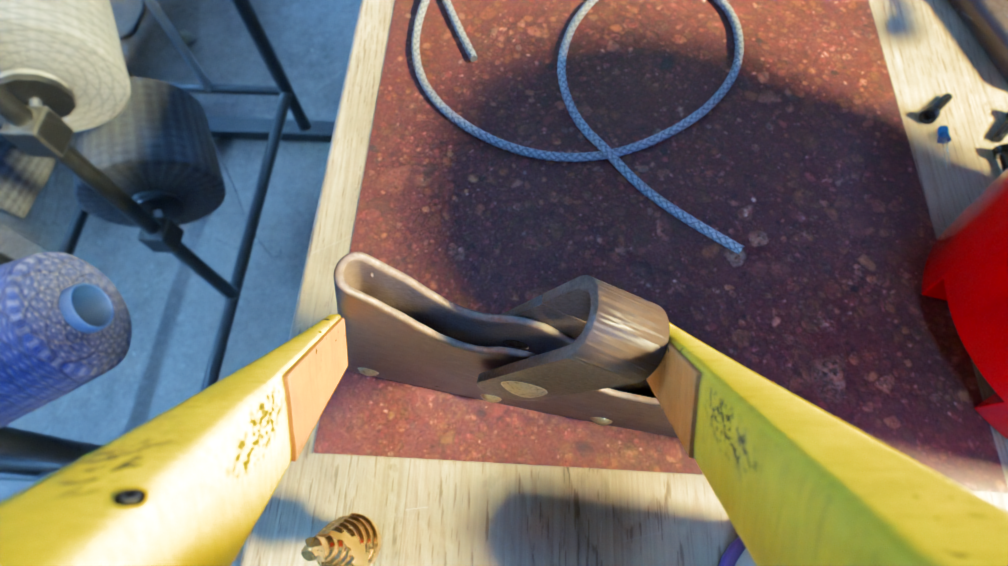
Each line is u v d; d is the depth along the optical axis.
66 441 0.618
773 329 0.251
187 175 0.765
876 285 0.259
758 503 0.095
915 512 0.071
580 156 0.284
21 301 0.361
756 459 0.096
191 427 0.094
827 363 0.245
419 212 0.278
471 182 0.284
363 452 0.232
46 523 0.069
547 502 0.224
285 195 1.224
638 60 0.315
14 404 0.384
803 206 0.276
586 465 0.229
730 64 0.313
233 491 0.097
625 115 0.300
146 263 1.162
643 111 0.301
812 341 0.249
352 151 0.294
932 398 0.238
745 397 0.106
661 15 0.328
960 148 0.289
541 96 0.306
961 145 0.290
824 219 0.273
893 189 0.279
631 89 0.307
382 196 0.281
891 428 0.233
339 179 0.287
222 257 1.165
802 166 0.285
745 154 0.289
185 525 0.082
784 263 0.264
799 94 0.304
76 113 0.638
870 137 0.292
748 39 0.320
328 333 0.150
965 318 0.224
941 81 0.307
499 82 0.310
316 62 1.375
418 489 0.227
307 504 0.225
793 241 0.268
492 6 0.333
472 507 0.224
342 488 0.228
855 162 0.286
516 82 0.310
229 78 1.358
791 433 0.092
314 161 1.258
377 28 0.328
